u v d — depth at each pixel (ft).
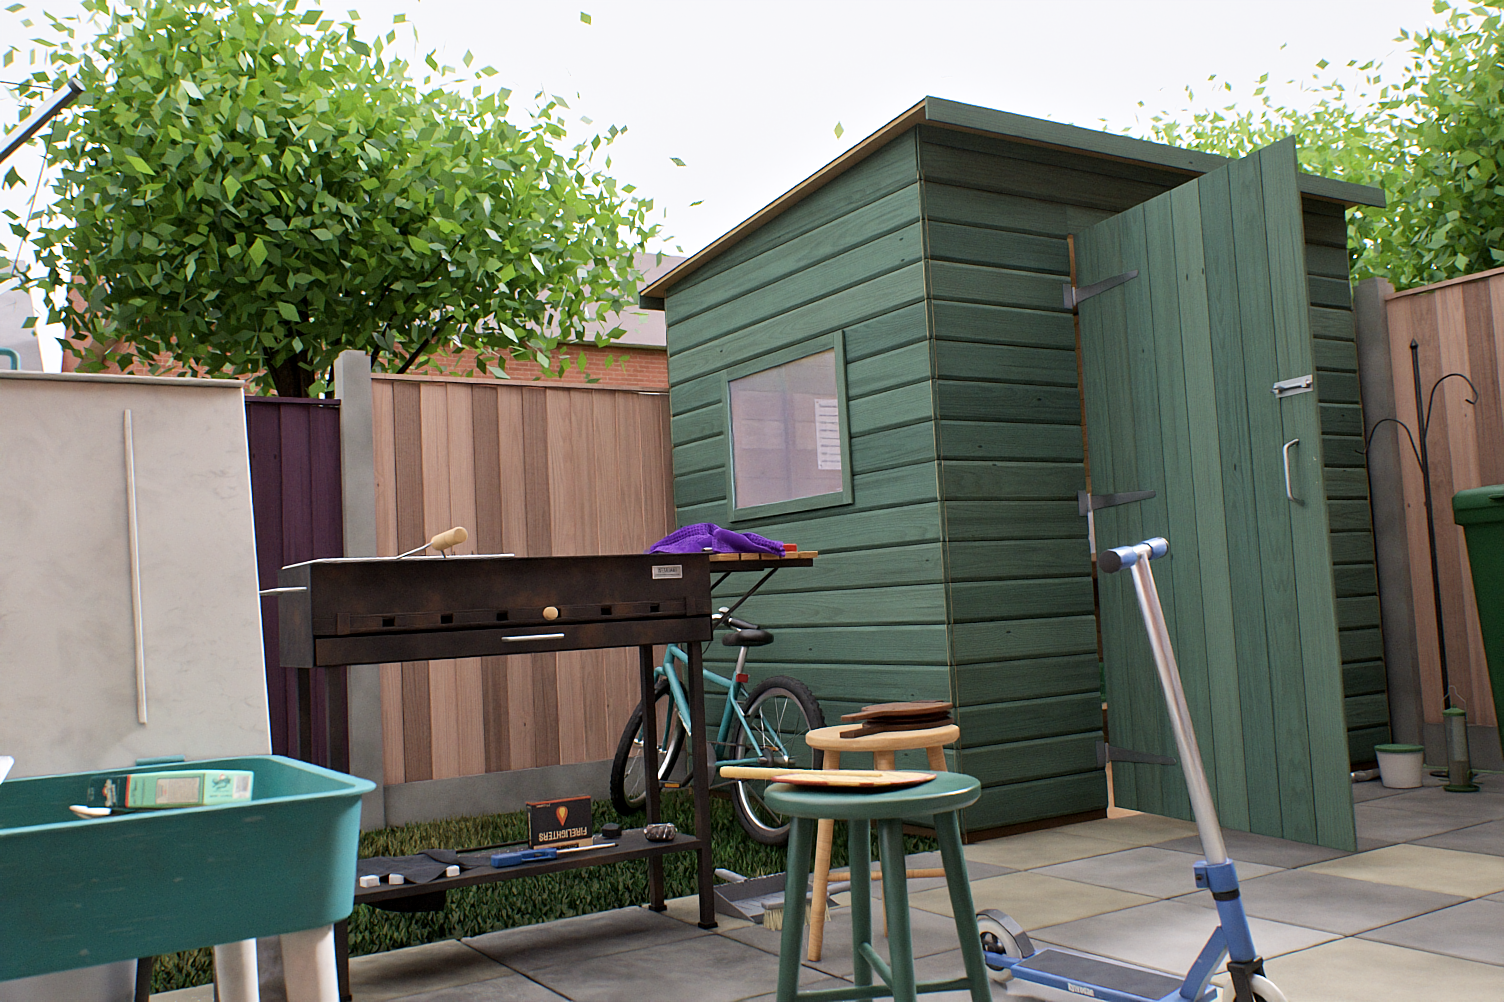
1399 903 9.469
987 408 13.187
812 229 14.601
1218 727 12.115
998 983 8.032
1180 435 12.516
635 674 17.243
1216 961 6.752
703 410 16.570
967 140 13.388
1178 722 6.726
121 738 5.887
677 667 17.575
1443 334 16.087
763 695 13.314
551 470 16.879
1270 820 11.542
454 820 15.743
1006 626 13.048
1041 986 7.924
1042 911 9.772
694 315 16.788
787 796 6.010
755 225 15.390
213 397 6.611
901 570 13.268
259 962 7.076
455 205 22.187
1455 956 8.136
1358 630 16.070
